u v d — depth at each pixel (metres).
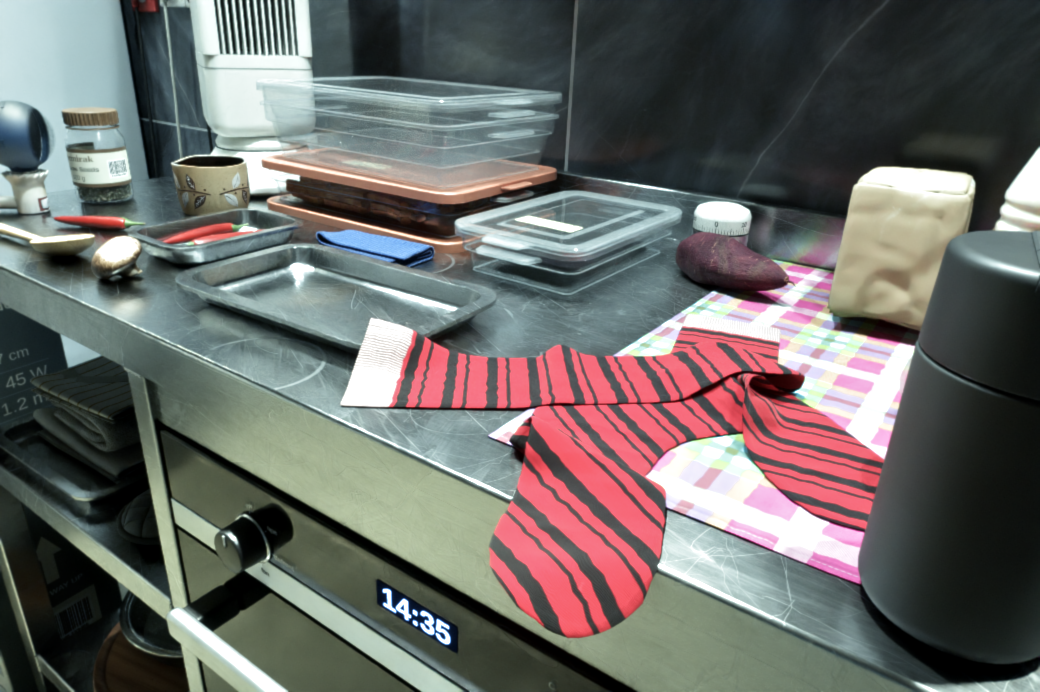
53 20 1.337
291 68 1.025
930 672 0.293
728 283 0.707
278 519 0.549
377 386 0.500
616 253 0.787
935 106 0.719
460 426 0.460
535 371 0.531
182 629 0.594
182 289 0.672
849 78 0.755
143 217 0.907
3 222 0.861
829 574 0.345
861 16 0.732
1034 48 0.661
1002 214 0.508
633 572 0.342
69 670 1.108
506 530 0.361
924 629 0.294
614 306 0.673
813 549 0.360
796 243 0.818
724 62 0.823
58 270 0.708
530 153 1.012
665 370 0.524
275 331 0.589
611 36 0.891
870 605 0.326
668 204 0.894
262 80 1.014
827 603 0.327
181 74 1.429
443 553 0.451
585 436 0.447
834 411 0.494
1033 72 0.667
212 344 0.561
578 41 0.919
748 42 0.802
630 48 0.882
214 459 0.585
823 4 0.748
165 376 0.579
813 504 0.390
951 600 0.284
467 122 1.059
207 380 0.541
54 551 1.200
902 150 0.747
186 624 0.595
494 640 0.439
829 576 0.343
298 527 0.535
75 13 1.363
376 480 0.455
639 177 0.927
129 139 1.503
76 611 1.261
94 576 1.274
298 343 0.569
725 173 0.861
